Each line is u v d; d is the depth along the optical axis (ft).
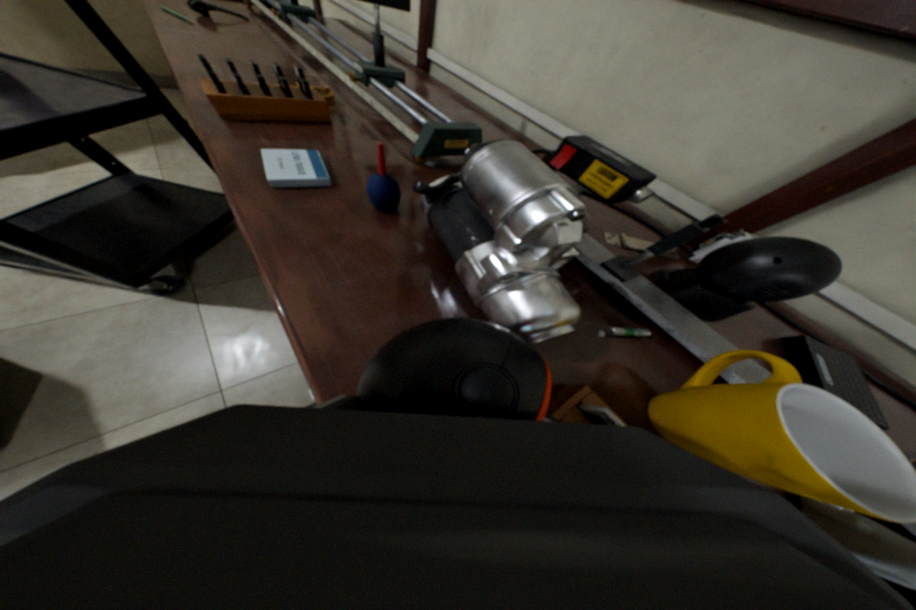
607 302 1.039
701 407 0.611
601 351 0.878
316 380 0.637
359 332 0.738
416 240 1.031
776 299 0.854
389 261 0.931
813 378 0.935
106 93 2.180
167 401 2.524
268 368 2.893
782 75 1.066
